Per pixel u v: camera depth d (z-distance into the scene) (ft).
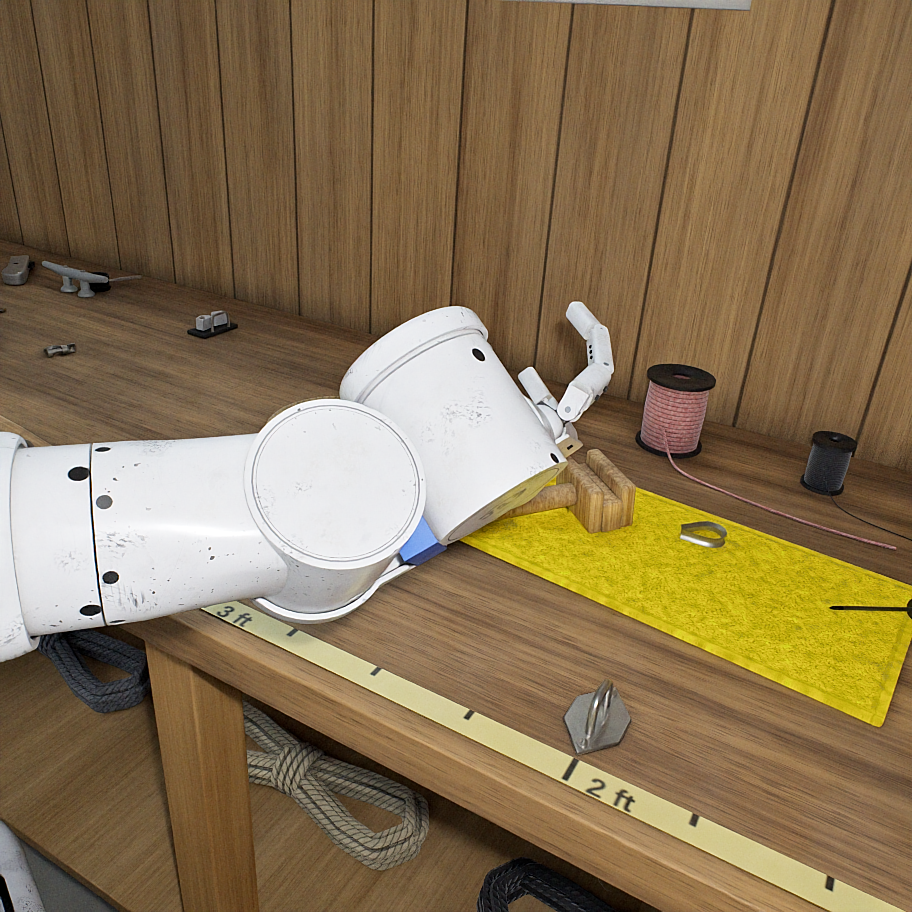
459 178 3.573
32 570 0.976
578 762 1.689
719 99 2.944
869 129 2.750
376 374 1.248
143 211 4.631
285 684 1.890
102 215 4.816
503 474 1.203
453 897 3.441
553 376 3.703
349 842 3.525
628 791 1.631
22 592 0.980
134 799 3.778
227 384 3.368
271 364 3.599
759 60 2.837
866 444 3.130
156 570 1.029
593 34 3.077
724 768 1.704
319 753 3.838
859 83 2.716
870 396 3.059
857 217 2.864
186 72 4.111
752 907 1.432
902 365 2.966
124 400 3.166
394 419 1.255
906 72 2.642
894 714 1.877
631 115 3.116
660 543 2.448
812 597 2.246
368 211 3.873
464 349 1.267
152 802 3.769
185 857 2.866
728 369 3.290
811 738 1.794
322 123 3.821
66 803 3.737
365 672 1.890
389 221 3.835
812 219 2.937
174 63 4.128
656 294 3.325
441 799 3.881
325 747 4.121
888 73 2.667
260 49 3.841
